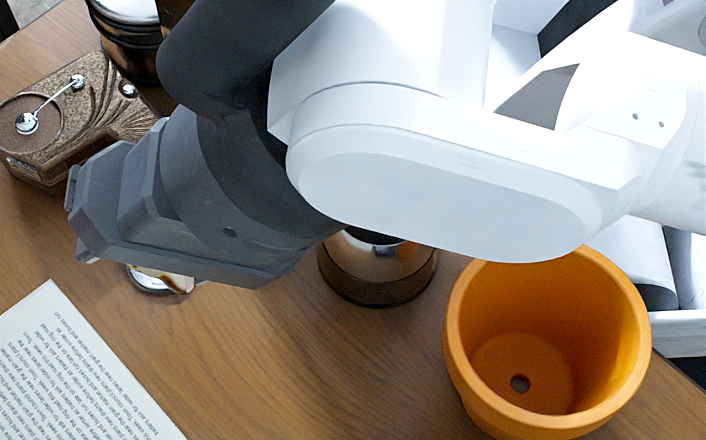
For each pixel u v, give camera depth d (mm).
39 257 633
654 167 327
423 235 346
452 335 507
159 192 434
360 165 308
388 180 314
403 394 595
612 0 720
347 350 608
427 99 304
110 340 608
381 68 307
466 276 523
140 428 580
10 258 633
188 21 342
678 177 343
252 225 392
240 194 379
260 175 366
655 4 625
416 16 316
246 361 603
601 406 491
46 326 608
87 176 461
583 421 487
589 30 666
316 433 583
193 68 348
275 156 365
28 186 657
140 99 643
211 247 420
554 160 310
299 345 609
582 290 550
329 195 329
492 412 495
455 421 588
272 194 368
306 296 624
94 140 630
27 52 708
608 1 725
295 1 302
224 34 327
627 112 326
